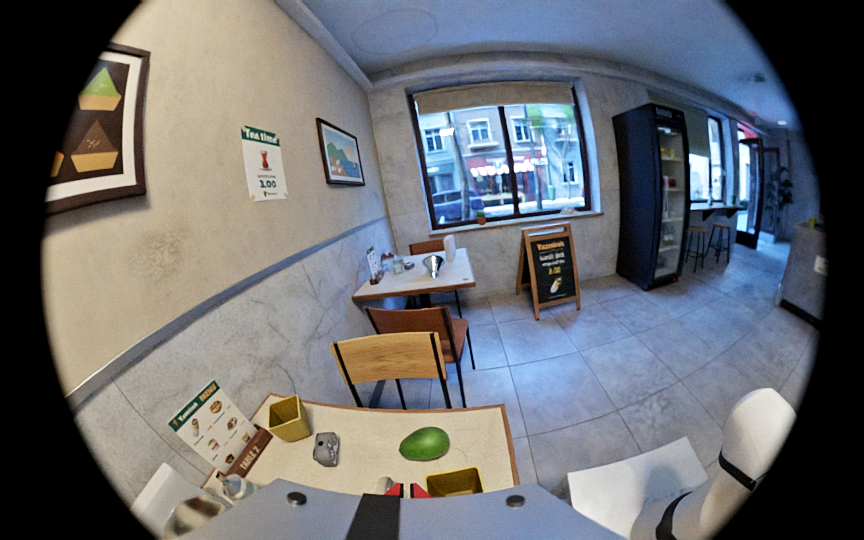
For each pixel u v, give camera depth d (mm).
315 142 961
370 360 703
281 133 699
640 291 1722
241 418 307
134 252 190
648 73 1299
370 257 1314
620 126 1542
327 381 831
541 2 788
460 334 1167
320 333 871
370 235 1642
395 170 2061
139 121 140
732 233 1724
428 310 820
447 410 432
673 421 539
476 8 936
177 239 307
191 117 292
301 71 765
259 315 562
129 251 178
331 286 1030
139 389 141
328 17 802
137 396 130
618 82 1455
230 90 400
